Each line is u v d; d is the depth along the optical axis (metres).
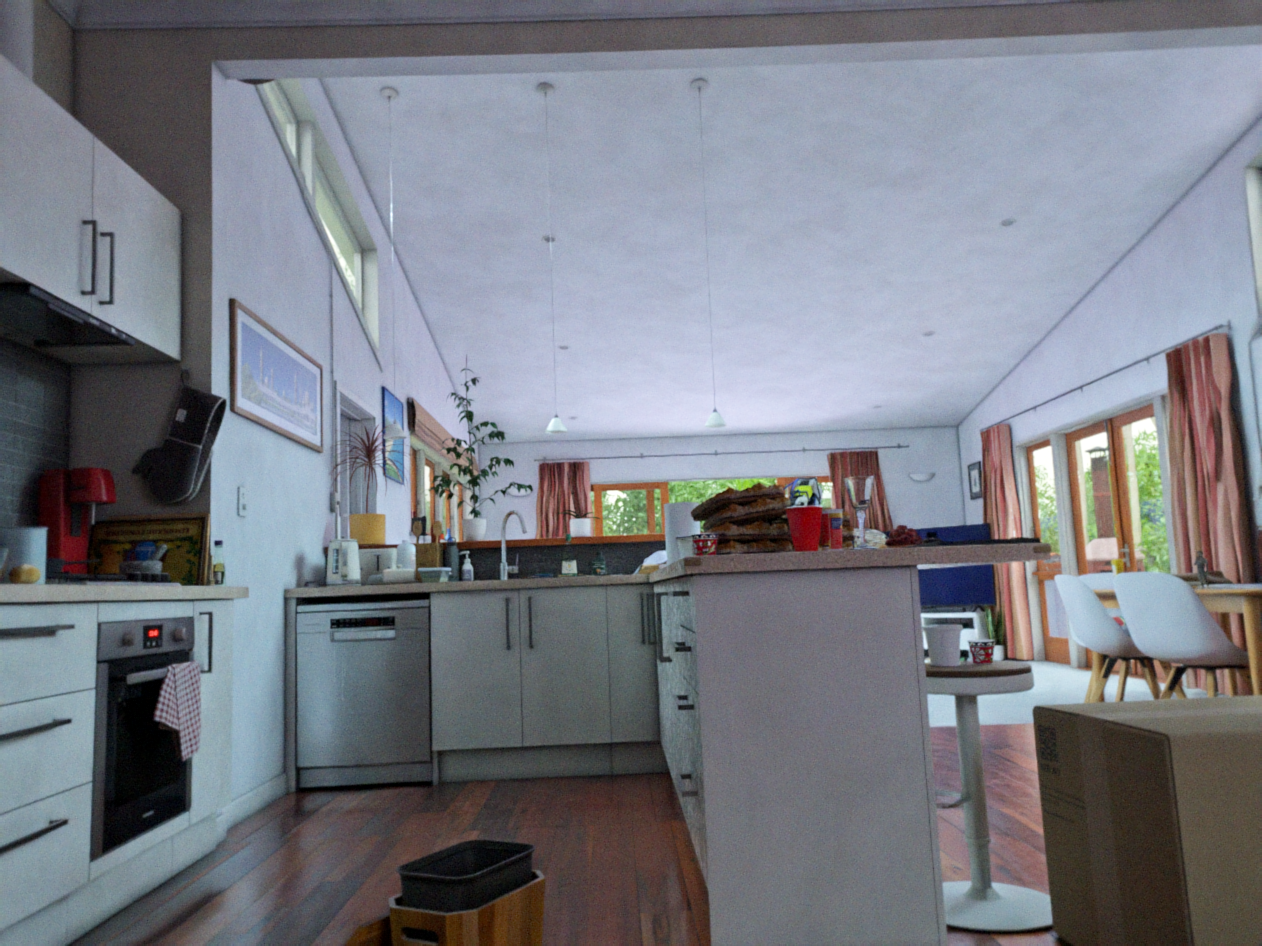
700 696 2.292
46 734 2.424
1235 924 1.889
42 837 2.398
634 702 4.563
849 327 8.926
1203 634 4.070
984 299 8.507
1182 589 4.090
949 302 8.531
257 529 4.268
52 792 2.443
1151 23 3.935
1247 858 1.906
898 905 2.245
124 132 3.820
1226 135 6.419
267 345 4.440
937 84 5.790
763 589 2.322
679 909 2.633
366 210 6.493
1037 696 6.970
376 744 4.518
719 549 2.584
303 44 3.872
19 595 2.290
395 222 6.947
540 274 7.743
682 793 2.438
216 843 3.584
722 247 7.462
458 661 4.572
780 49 3.924
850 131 6.174
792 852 2.255
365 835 3.613
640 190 6.689
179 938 2.593
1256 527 6.426
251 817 4.016
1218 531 6.494
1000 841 3.196
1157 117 6.200
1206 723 2.040
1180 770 1.914
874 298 8.393
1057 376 9.098
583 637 4.594
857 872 2.252
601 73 5.568
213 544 3.669
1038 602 9.886
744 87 5.733
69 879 2.508
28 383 3.438
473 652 4.578
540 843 3.383
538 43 3.888
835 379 10.115
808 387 10.296
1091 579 5.954
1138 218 7.345
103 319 3.162
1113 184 6.893
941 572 10.647
